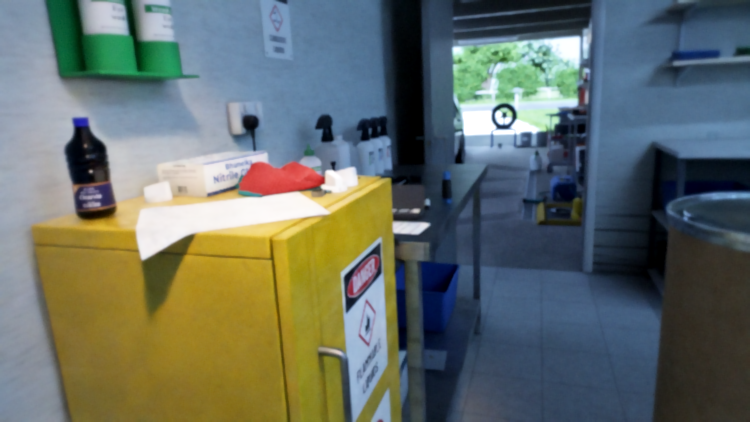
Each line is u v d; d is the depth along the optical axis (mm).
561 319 2676
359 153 2063
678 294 1254
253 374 702
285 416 701
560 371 2179
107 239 733
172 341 738
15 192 781
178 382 754
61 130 854
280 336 679
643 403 1929
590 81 3111
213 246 673
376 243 1000
